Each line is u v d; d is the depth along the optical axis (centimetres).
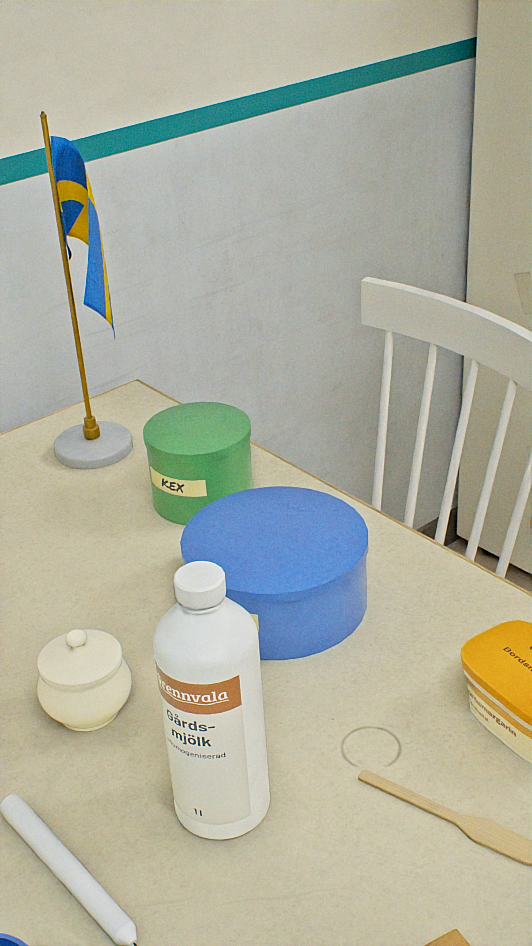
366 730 105.2
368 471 230.8
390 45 191.7
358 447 225.8
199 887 91.3
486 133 206.2
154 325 180.7
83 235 143.3
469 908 88.3
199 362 189.9
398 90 196.7
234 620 86.7
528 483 154.2
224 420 136.2
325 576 111.3
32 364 168.4
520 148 201.7
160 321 181.2
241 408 200.3
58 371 171.9
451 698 108.2
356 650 114.8
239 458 133.4
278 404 206.2
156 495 136.7
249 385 199.5
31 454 152.1
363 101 192.3
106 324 174.5
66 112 156.9
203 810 93.3
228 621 86.3
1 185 154.5
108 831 96.6
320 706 108.2
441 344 164.2
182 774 92.3
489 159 207.9
